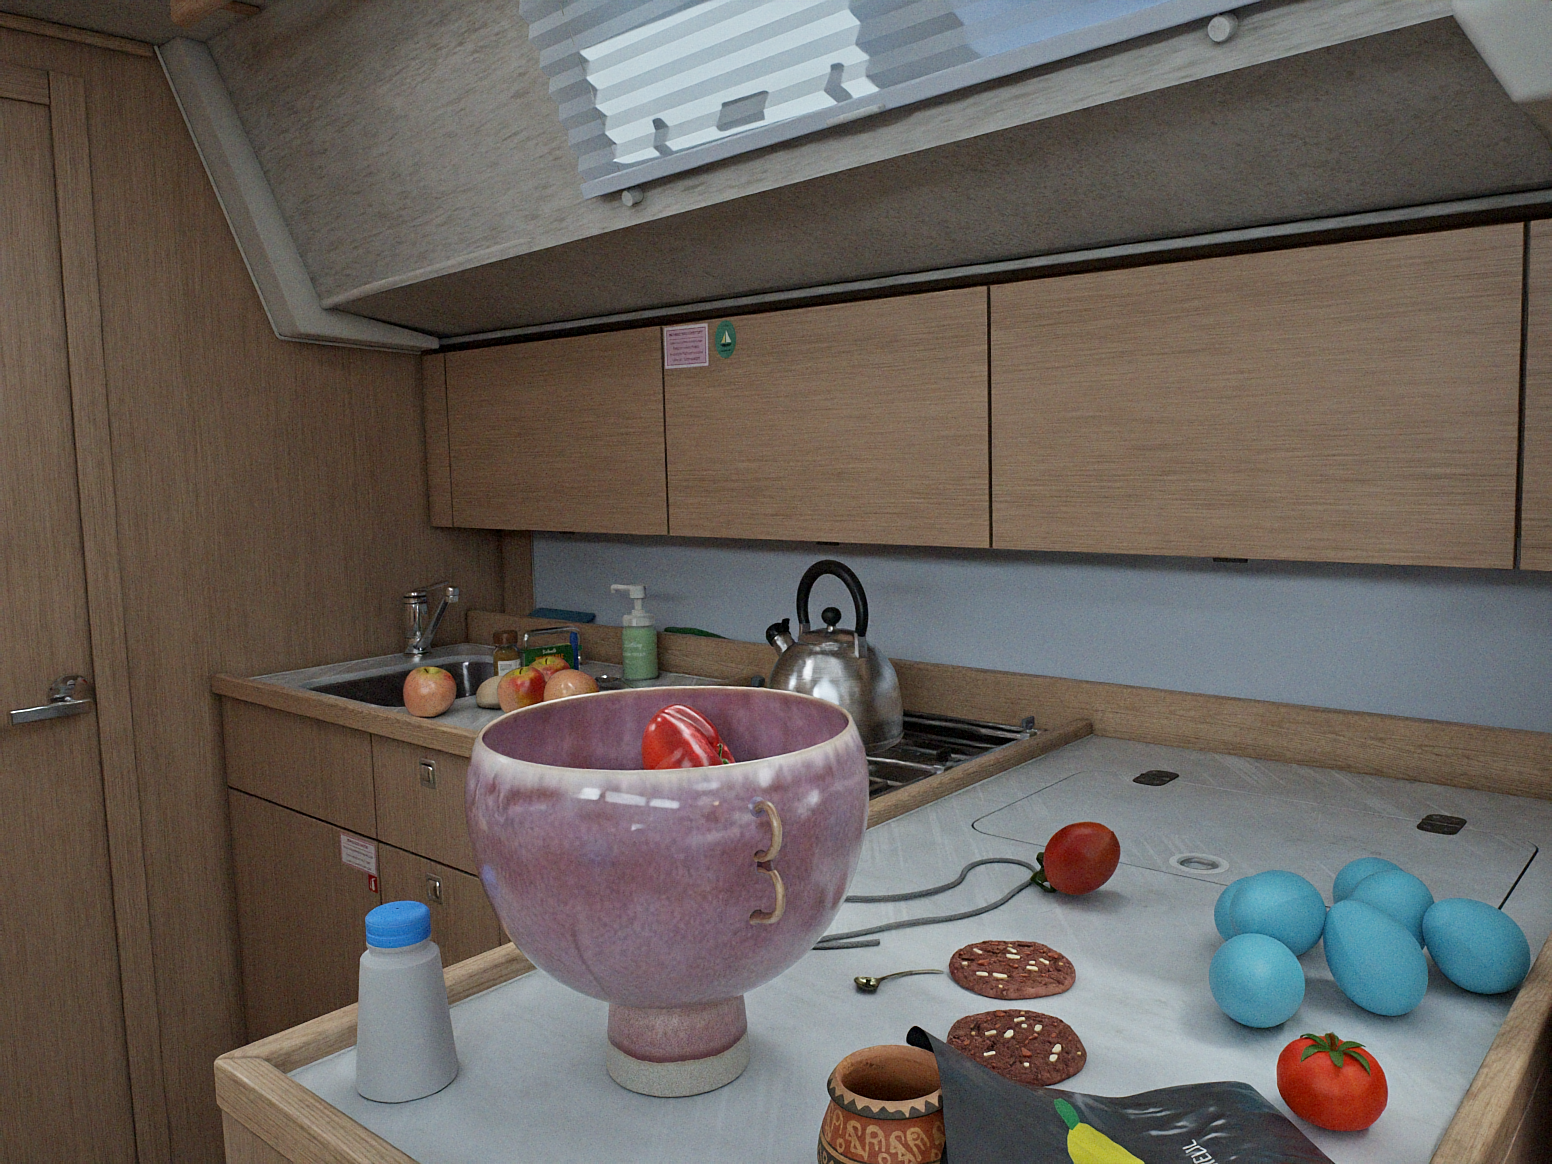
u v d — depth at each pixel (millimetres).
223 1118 743
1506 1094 660
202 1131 2122
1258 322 1326
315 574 2240
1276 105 1094
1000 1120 611
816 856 661
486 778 669
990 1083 635
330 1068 762
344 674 2174
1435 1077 716
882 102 1209
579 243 1683
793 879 652
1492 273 1175
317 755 1901
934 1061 637
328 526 2256
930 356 1610
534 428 2172
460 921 1676
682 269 1769
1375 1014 797
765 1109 704
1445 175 1162
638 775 626
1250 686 1547
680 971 647
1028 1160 594
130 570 1991
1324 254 1275
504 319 2169
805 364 1750
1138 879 1058
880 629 1927
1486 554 1201
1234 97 1093
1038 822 1226
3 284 1831
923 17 1145
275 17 1817
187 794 2079
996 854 1133
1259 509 1345
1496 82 1003
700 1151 663
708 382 1880
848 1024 806
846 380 1705
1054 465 1505
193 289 2047
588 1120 696
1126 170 1260
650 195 1509
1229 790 1318
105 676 1961
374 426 2318
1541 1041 730
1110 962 891
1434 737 1316
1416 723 1327
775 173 1367
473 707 1859
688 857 623
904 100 1193
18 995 1890
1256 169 1213
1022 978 846
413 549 2395
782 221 1538
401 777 1742
